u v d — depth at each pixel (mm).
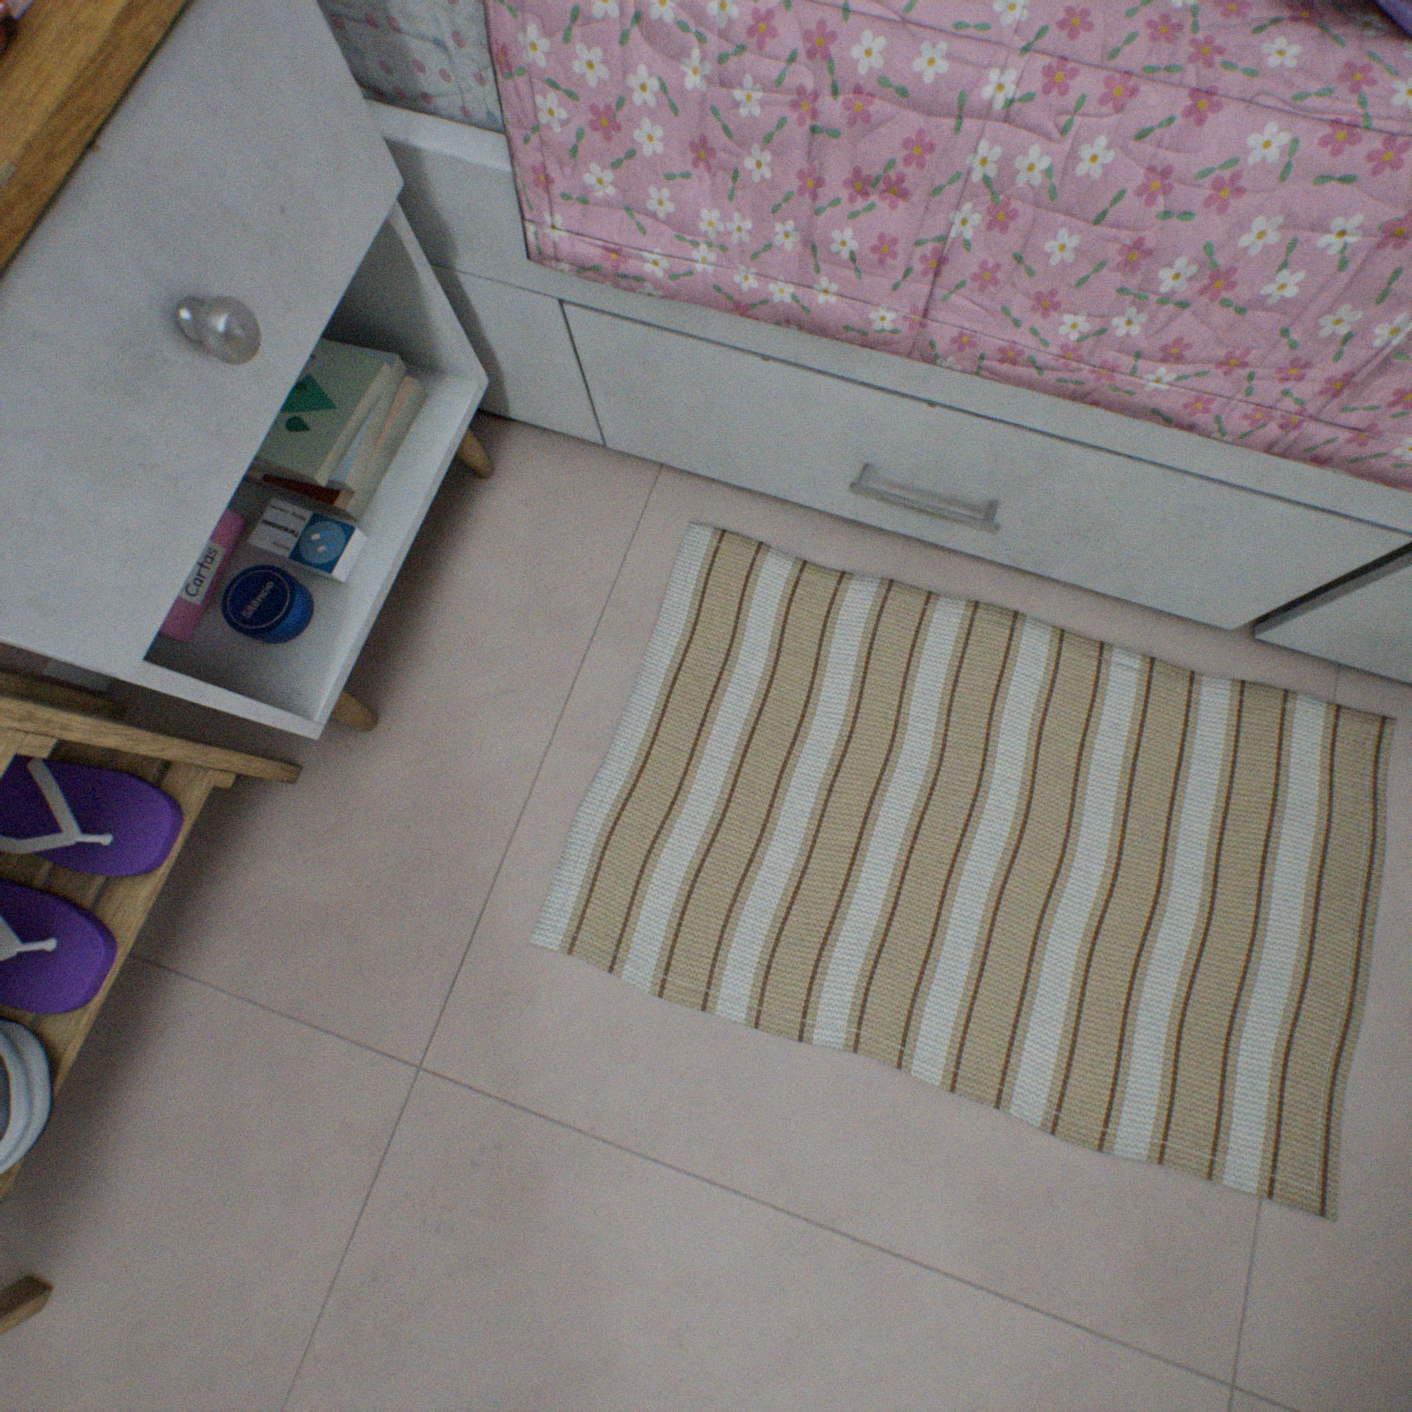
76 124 305
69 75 299
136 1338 637
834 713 754
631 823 730
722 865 720
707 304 526
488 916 717
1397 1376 613
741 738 751
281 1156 669
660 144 447
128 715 774
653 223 489
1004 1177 654
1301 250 384
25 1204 664
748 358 601
